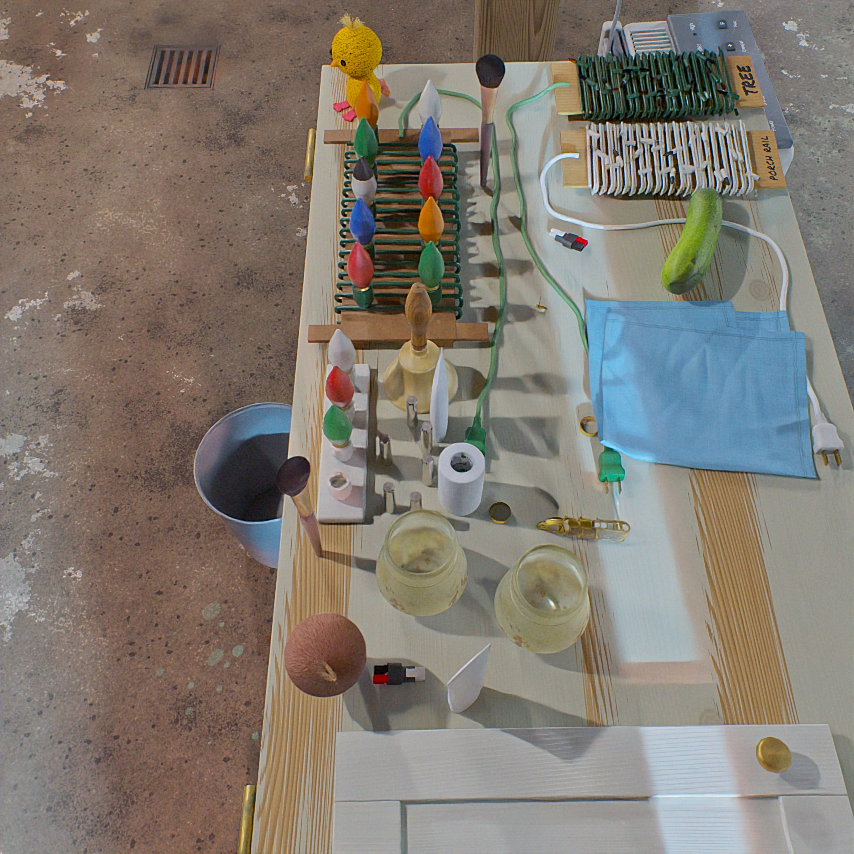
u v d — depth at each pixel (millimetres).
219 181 2279
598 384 911
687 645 777
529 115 1139
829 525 834
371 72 1118
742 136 1069
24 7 2665
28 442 1881
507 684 762
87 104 2439
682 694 755
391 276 974
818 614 790
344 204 1041
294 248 2155
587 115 1109
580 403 910
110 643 1650
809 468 862
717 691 756
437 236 929
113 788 1519
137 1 2675
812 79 2436
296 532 840
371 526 841
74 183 2282
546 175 1083
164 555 1740
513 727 743
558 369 932
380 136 1096
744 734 720
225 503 1667
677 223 1037
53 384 1957
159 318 2049
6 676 1623
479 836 690
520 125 1130
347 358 852
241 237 2177
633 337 947
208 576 1715
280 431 1650
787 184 2234
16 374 1973
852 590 801
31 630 1667
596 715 747
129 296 2085
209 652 1637
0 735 1569
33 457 1861
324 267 1012
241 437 1632
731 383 914
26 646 1651
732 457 864
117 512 1791
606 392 903
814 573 810
